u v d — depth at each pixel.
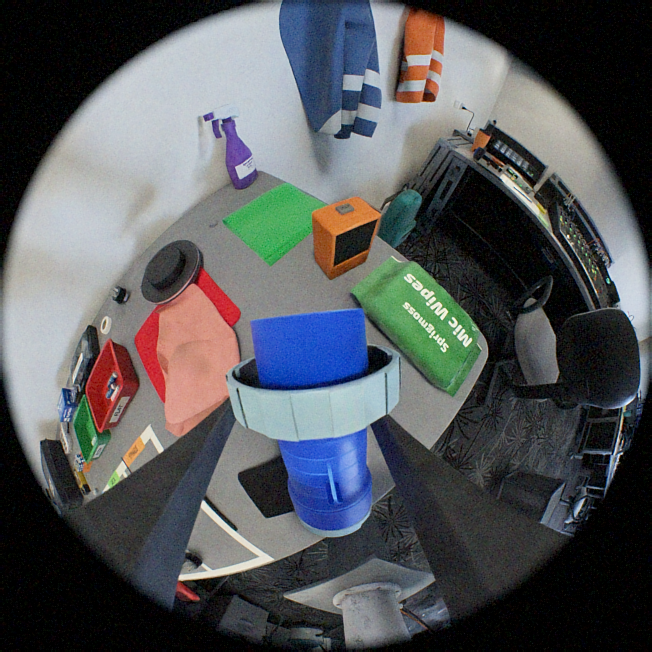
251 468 0.202
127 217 0.236
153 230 0.324
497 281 1.161
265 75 0.168
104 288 0.276
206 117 0.160
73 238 0.125
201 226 0.335
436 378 0.207
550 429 0.731
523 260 1.048
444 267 1.174
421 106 0.488
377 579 0.100
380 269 0.268
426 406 0.230
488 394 0.799
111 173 0.128
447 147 0.626
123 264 0.300
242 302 0.276
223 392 0.211
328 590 0.091
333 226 0.191
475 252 1.242
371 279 0.262
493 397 0.889
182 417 0.204
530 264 1.000
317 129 0.380
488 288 1.135
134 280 0.297
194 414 0.212
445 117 0.641
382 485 0.196
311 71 0.193
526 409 0.834
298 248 0.307
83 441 0.134
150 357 0.242
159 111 0.106
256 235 0.308
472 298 1.103
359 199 0.207
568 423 0.694
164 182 0.258
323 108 0.302
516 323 0.555
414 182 1.006
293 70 0.181
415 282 0.229
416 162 0.990
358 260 0.277
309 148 0.475
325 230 0.195
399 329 0.217
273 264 0.297
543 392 0.343
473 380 0.239
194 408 0.212
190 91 0.111
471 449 0.794
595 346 0.144
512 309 0.585
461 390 0.235
